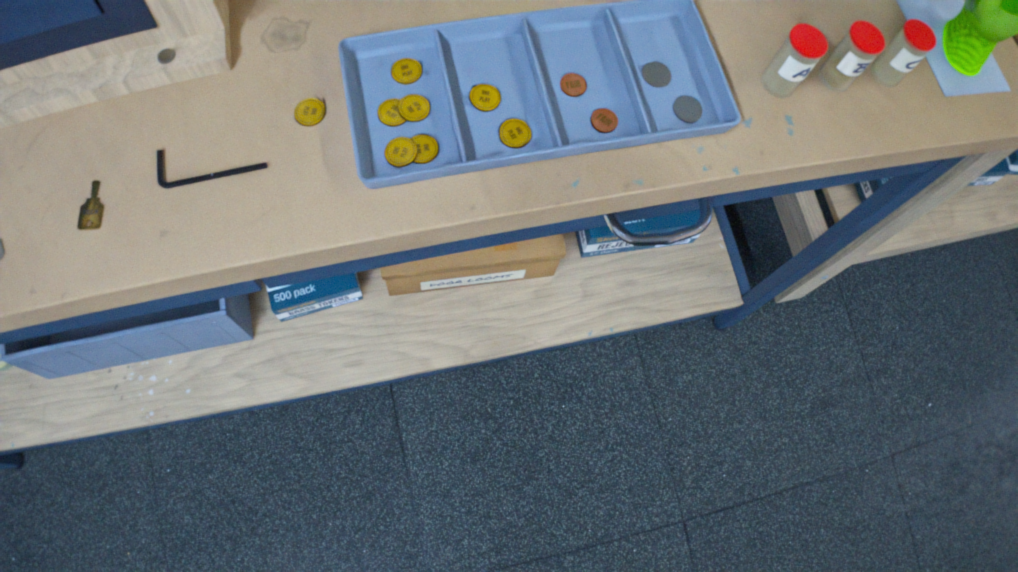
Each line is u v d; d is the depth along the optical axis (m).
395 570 1.273
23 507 1.227
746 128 0.567
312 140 0.530
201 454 1.300
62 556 1.209
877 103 0.590
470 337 1.235
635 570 1.310
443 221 0.519
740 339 1.466
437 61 0.555
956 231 1.337
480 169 0.527
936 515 1.386
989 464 1.430
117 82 0.512
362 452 1.332
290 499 1.293
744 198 0.700
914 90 0.600
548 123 0.541
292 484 1.302
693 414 1.410
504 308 1.256
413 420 1.359
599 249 1.267
